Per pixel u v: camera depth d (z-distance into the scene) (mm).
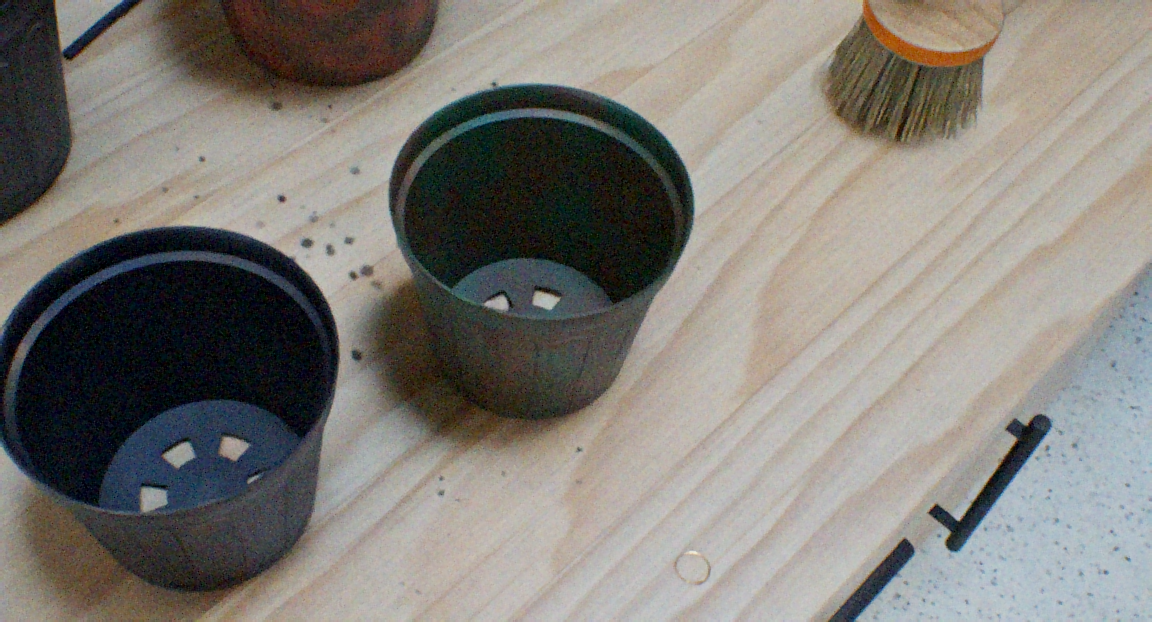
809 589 460
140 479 465
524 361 445
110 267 427
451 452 483
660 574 460
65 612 439
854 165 578
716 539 469
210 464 470
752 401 504
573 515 471
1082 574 1440
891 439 498
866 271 544
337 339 403
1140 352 1620
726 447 491
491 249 524
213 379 477
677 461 486
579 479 480
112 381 453
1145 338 1633
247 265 432
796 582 461
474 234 513
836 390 509
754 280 538
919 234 557
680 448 490
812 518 476
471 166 487
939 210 566
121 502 459
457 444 485
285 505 415
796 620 453
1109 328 1638
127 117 568
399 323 514
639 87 598
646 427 494
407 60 593
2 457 470
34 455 399
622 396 501
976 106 577
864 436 498
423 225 478
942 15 544
